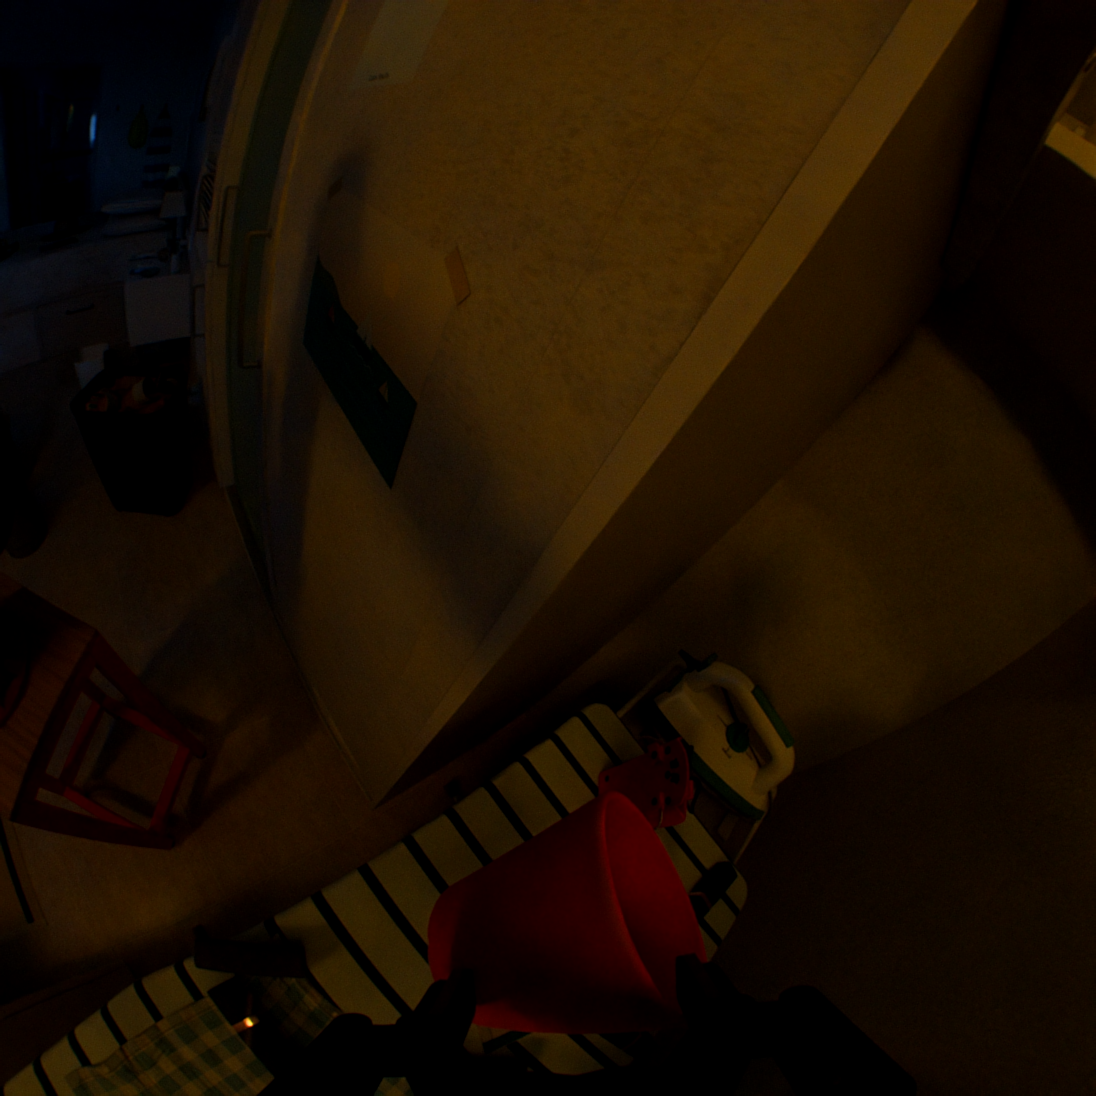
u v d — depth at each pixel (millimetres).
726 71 69
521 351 197
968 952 134
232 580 1262
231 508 1325
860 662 589
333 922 261
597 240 145
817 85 53
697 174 100
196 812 820
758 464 326
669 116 98
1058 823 140
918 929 208
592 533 182
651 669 956
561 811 405
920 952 181
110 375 925
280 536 777
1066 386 205
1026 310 192
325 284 333
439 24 128
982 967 109
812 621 644
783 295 98
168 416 1009
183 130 1716
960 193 96
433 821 356
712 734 486
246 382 846
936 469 424
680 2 59
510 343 200
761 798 468
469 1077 51
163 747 871
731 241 105
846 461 529
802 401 241
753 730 790
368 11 152
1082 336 125
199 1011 156
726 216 102
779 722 435
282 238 396
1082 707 187
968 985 107
